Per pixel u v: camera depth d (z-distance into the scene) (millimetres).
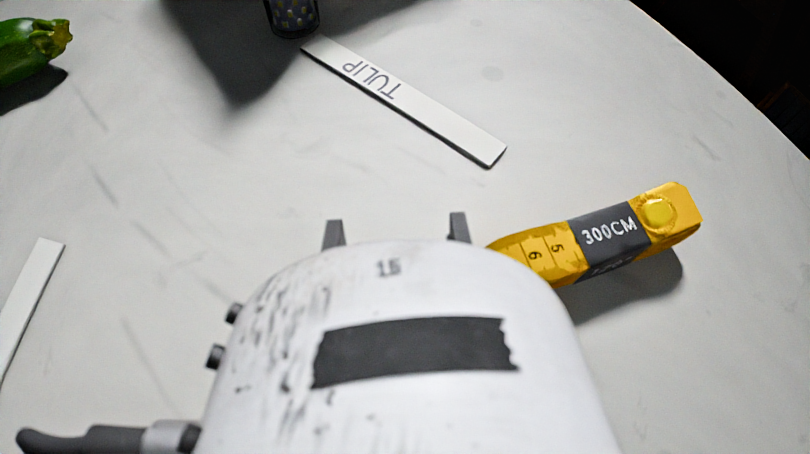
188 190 189
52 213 182
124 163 196
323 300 71
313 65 228
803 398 149
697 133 214
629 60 239
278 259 175
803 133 987
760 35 992
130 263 172
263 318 74
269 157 199
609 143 208
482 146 201
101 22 249
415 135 207
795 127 1001
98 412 143
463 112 214
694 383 153
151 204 186
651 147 208
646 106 222
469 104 217
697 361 158
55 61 232
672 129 215
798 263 179
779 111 1024
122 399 146
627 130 213
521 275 81
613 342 161
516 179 196
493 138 204
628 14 261
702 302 169
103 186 190
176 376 151
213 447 56
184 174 193
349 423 52
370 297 69
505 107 217
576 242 158
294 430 52
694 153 208
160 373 152
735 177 201
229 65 228
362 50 234
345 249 83
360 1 256
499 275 77
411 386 56
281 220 183
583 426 56
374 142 204
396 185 193
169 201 187
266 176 194
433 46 237
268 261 174
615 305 169
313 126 208
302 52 233
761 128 219
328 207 187
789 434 142
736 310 168
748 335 162
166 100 215
